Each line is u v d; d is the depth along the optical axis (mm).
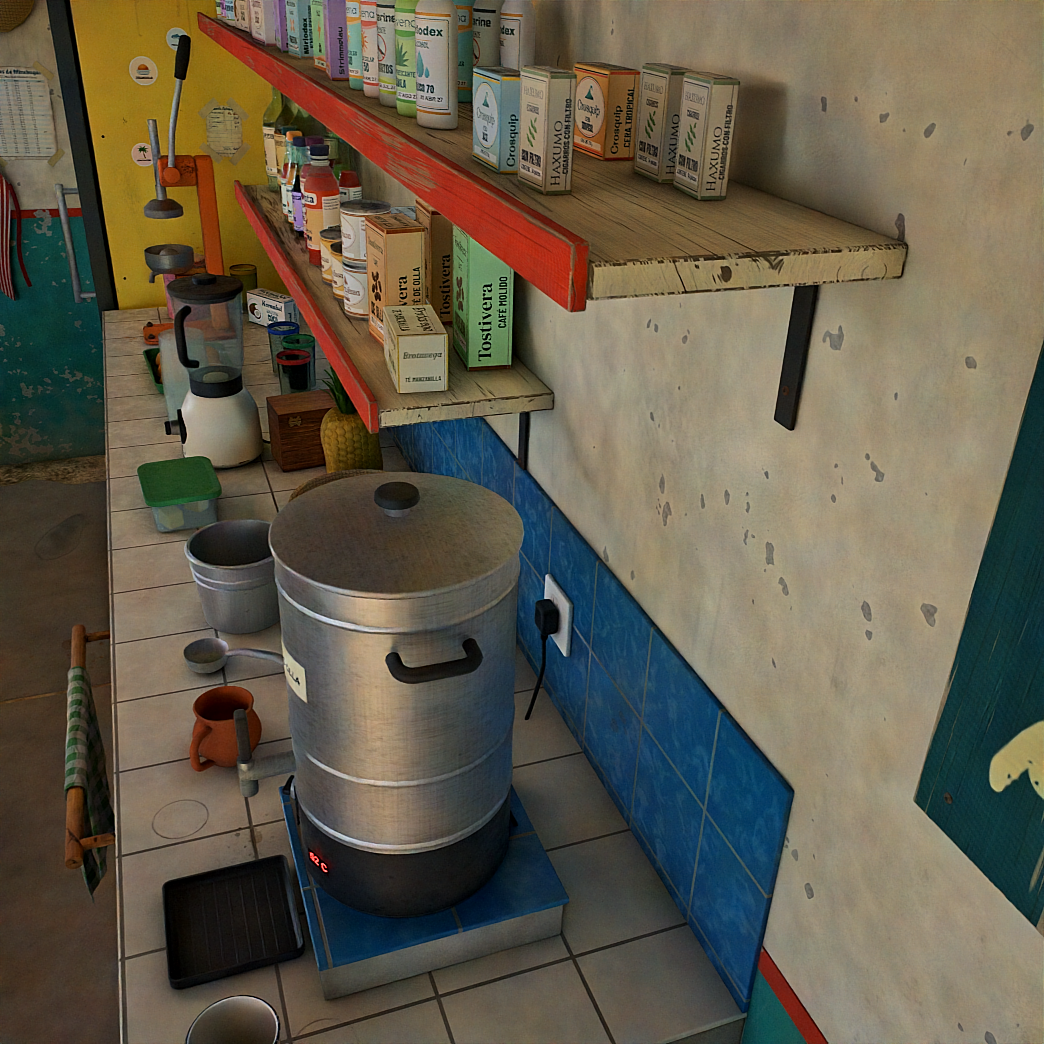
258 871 1188
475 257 1313
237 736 1006
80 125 2849
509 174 853
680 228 696
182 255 2708
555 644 1438
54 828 2409
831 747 848
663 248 644
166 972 1070
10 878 2276
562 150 768
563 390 1299
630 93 907
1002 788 645
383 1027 1024
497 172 851
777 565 887
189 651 1531
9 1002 2009
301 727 991
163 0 2782
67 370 3993
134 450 2184
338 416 1969
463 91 1270
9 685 2868
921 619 722
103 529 3658
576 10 1111
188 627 1619
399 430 2198
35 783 2537
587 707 1352
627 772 1253
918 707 738
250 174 3061
